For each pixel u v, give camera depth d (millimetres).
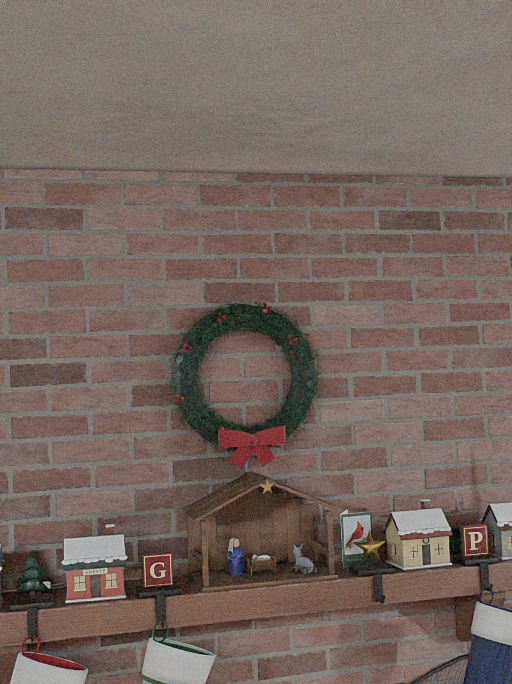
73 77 1566
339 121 1897
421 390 2397
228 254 2291
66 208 2198
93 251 2204
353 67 1576
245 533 2225
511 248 2488
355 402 2346
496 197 2488
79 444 2166
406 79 1651
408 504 2363
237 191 2305
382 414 2363
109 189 2226
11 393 2135
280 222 2329
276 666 2247
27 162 2120
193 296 2259
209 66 1541
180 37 1409
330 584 2068
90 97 1675
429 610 2361
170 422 2226
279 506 2250
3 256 2154
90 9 1292
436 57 1545
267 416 2285
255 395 2281
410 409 2382
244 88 1662
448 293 2432
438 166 2337
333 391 2334
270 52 1489
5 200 2161
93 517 2165
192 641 2202
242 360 2281
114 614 1944
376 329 2375
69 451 2159
